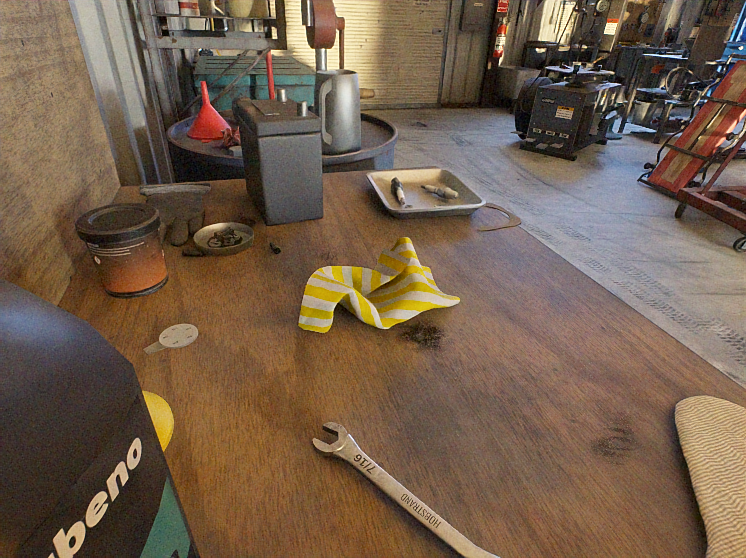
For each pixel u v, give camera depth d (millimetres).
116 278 434
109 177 664
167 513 158
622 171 3897
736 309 2057
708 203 2759
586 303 468
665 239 2699
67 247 474
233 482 279
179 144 936
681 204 2983
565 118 4032
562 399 349
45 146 453
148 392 334
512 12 5981
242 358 378
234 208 659
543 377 369
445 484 282
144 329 407
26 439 96
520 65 6334
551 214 2986
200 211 625
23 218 387
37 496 100
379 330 417
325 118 925
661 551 251
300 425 319
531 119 4250
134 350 382
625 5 4175
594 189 3457
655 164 3570
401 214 629
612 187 3513
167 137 987
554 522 263
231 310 437
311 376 362
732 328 1927
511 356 391
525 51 6215
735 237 2758
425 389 353
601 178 3704
